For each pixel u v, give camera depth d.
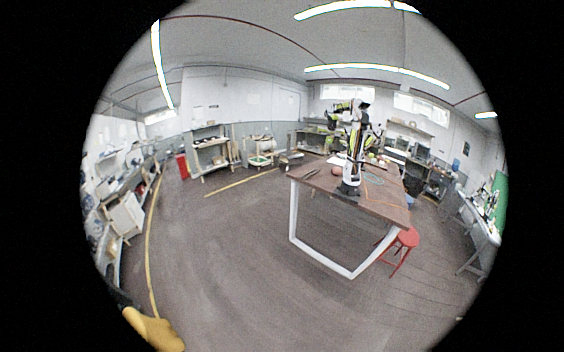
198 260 0.800
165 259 0.642
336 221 1.431
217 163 2.300
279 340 0.348
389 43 0.548
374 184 0.740
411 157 2.236
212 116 2.070
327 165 0.994
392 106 2.330
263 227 1.306
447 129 1.250
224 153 2.696
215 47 0.937
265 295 0.671
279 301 0.638
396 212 0.479
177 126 3.975
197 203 1.530
